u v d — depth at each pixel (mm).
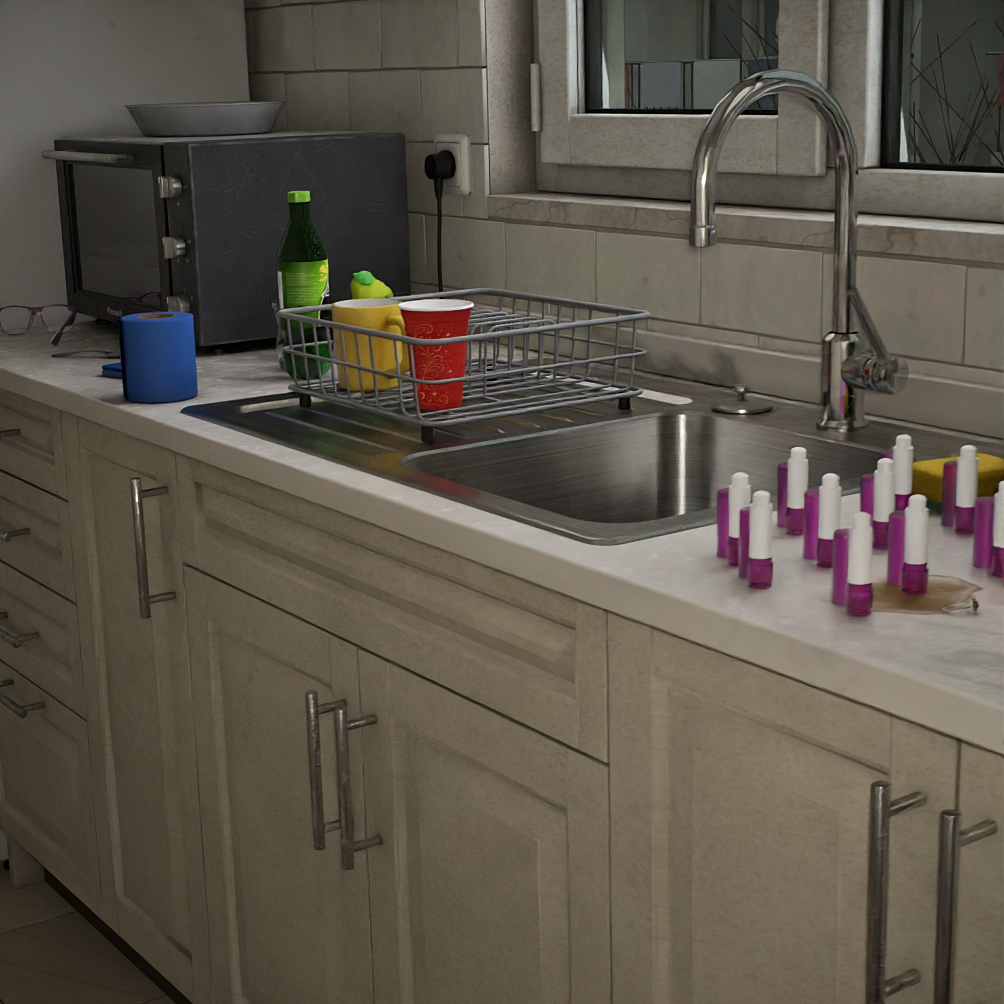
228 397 2119
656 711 1392
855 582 1222
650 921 1439
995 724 1055
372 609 1740
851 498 1556
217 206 2383
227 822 2115
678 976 1429
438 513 1540
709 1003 1394
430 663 1660
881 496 1382
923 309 1865
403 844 1769
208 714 2097
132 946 2431
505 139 2486
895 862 1199
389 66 2633
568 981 1567
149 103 2828
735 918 1350
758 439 1880
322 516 1789
